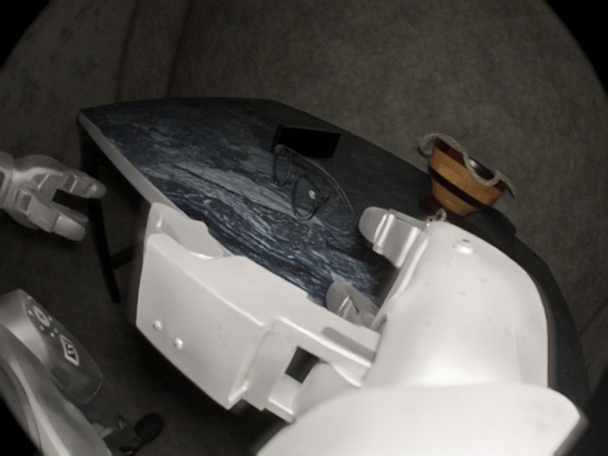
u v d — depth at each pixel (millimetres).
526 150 621
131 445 408
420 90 781
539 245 680
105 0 729
